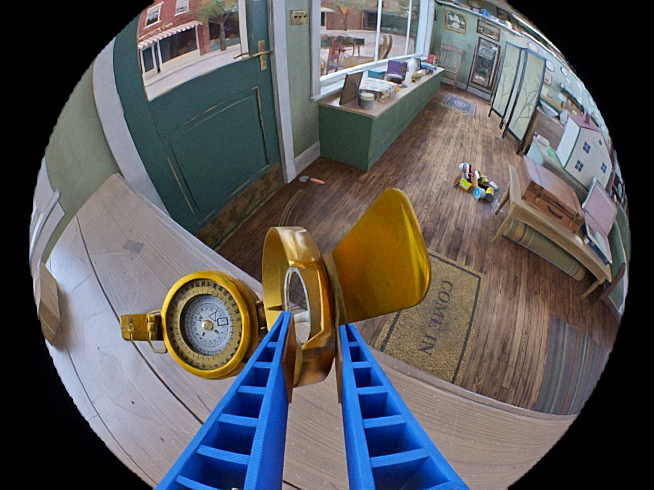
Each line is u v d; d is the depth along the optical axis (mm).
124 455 97
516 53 1806
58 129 236
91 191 554
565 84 2095
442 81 4312
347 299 63
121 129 560
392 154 2073
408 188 1787
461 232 1536
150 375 192
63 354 155
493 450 142
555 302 1171
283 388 62
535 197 1074
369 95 1476
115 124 523
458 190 1810
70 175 423
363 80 1742
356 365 61
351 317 61
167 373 198
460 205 1700
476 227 1569
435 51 3824
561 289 1228
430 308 1203
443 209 1664
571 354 898
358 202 1676
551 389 797
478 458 140
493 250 1447
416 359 1042
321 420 185
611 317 919
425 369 1009
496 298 1230
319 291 67
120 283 259
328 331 65
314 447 168
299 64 1236
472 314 1170
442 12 2884
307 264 69
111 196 380
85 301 231
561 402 696
